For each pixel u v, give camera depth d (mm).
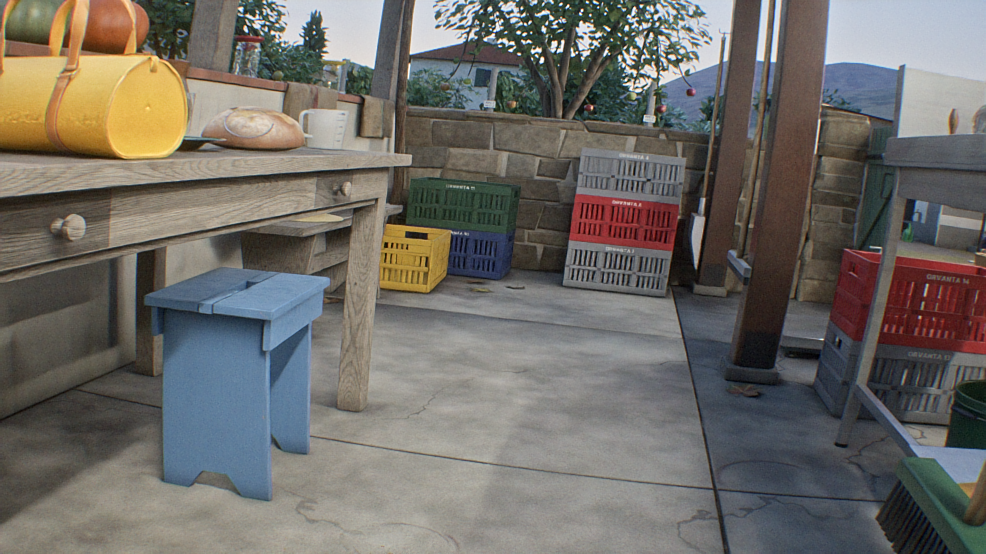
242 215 1209
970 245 9832
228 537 1303
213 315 1398
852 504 1639
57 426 1671
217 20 2449
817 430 2155
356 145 3867
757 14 3969
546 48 5495
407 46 4241
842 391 2259
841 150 4203
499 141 4530
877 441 2076
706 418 2214
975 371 2182
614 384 2491
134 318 2210
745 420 2215
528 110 12323
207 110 2419
